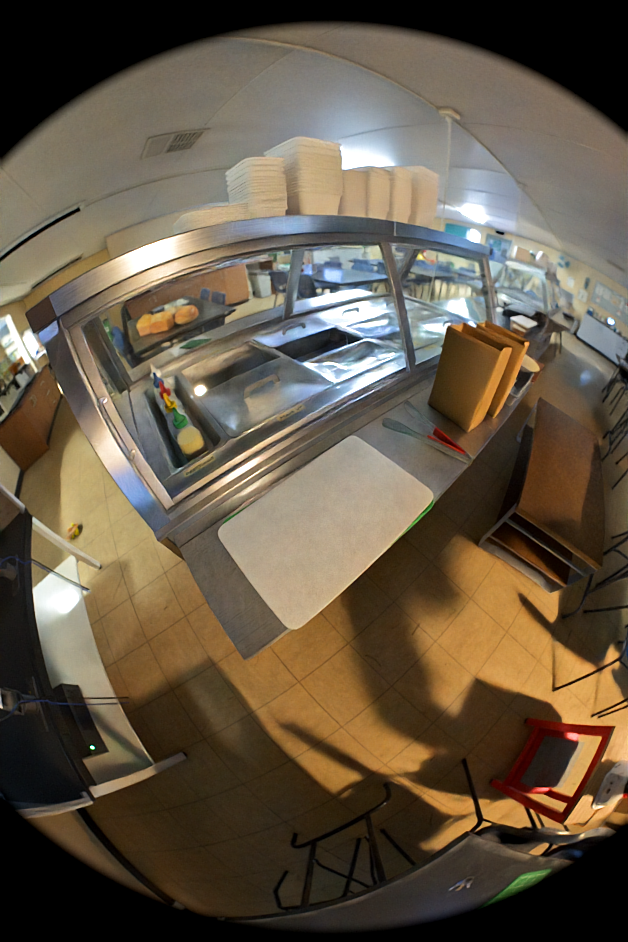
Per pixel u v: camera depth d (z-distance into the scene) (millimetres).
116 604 1103
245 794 536
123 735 506
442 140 638
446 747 677
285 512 465
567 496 972
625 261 1051
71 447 1989
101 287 221
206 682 911
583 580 1072
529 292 2490
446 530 1388
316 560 410
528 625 993
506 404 702
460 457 556
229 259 354
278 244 374
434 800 478
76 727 382
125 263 223
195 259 306
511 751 568
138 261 236
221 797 500
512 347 492
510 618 1038
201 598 1179
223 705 847
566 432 1265
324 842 342
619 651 691
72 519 1444
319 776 634
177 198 1776
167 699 821
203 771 592
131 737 513
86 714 494
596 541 803
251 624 366
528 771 383
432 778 573
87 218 946
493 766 538
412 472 543
